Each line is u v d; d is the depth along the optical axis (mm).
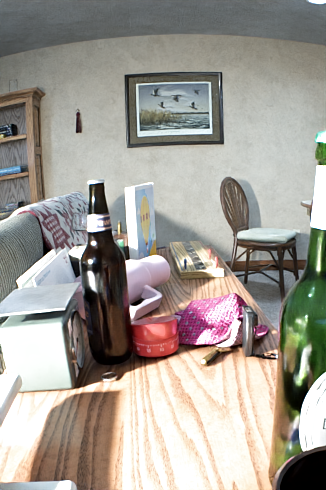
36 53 2772
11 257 874
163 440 400
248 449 384
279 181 3602
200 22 2578
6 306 458
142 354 565
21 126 3064
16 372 470
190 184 3534
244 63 3062
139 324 551
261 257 3911
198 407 453
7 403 363
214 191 3586
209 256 1041
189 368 537
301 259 3962
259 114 3300
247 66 3078
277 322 2688
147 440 400
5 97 2687
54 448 388
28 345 458
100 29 2551
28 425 423
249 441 395
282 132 3394
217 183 3556
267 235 2879
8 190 3308
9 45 2474
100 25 2456
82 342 551
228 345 576
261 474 352
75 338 507
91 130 3202
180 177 3496
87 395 480
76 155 3284
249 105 3254
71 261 774
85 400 470
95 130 3207
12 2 1656
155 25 2601
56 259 680
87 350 597
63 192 3416
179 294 832
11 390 380
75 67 2905
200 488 338
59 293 493
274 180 3593
